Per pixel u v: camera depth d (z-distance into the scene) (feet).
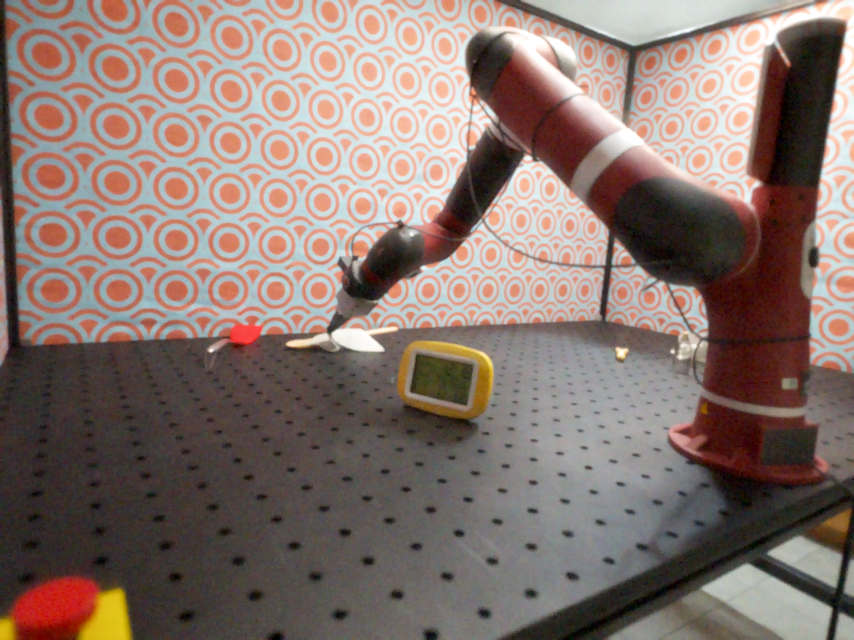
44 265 3.799
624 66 6.632
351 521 1.833
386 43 4.912
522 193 6.072
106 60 3.803
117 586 1.436
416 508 1.949
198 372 3.444
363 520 1.844
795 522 2.399
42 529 1.664
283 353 4.096
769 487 2.336
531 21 5.756
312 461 2.273
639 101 6.612
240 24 4.232
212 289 4.436
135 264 4.104
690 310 6.132
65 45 3.667
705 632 5.333
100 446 2.273
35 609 0.980
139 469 2.095
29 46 3.566
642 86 6.573
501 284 6.119
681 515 2.035
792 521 2.318
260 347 4.237
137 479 2.016
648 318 6.581
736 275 2.536
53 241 3.805
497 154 3.329
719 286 2.604
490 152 3.341
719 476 2.414
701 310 6.025
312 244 4.837
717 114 5.825
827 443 2.963
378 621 1.376
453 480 2.190
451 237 3.772
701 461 2.537
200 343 4.228
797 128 2.377
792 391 2.447
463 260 5.775
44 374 3.183
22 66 3.563
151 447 2.298
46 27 3.598
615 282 6.967
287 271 4.752
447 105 5.362
